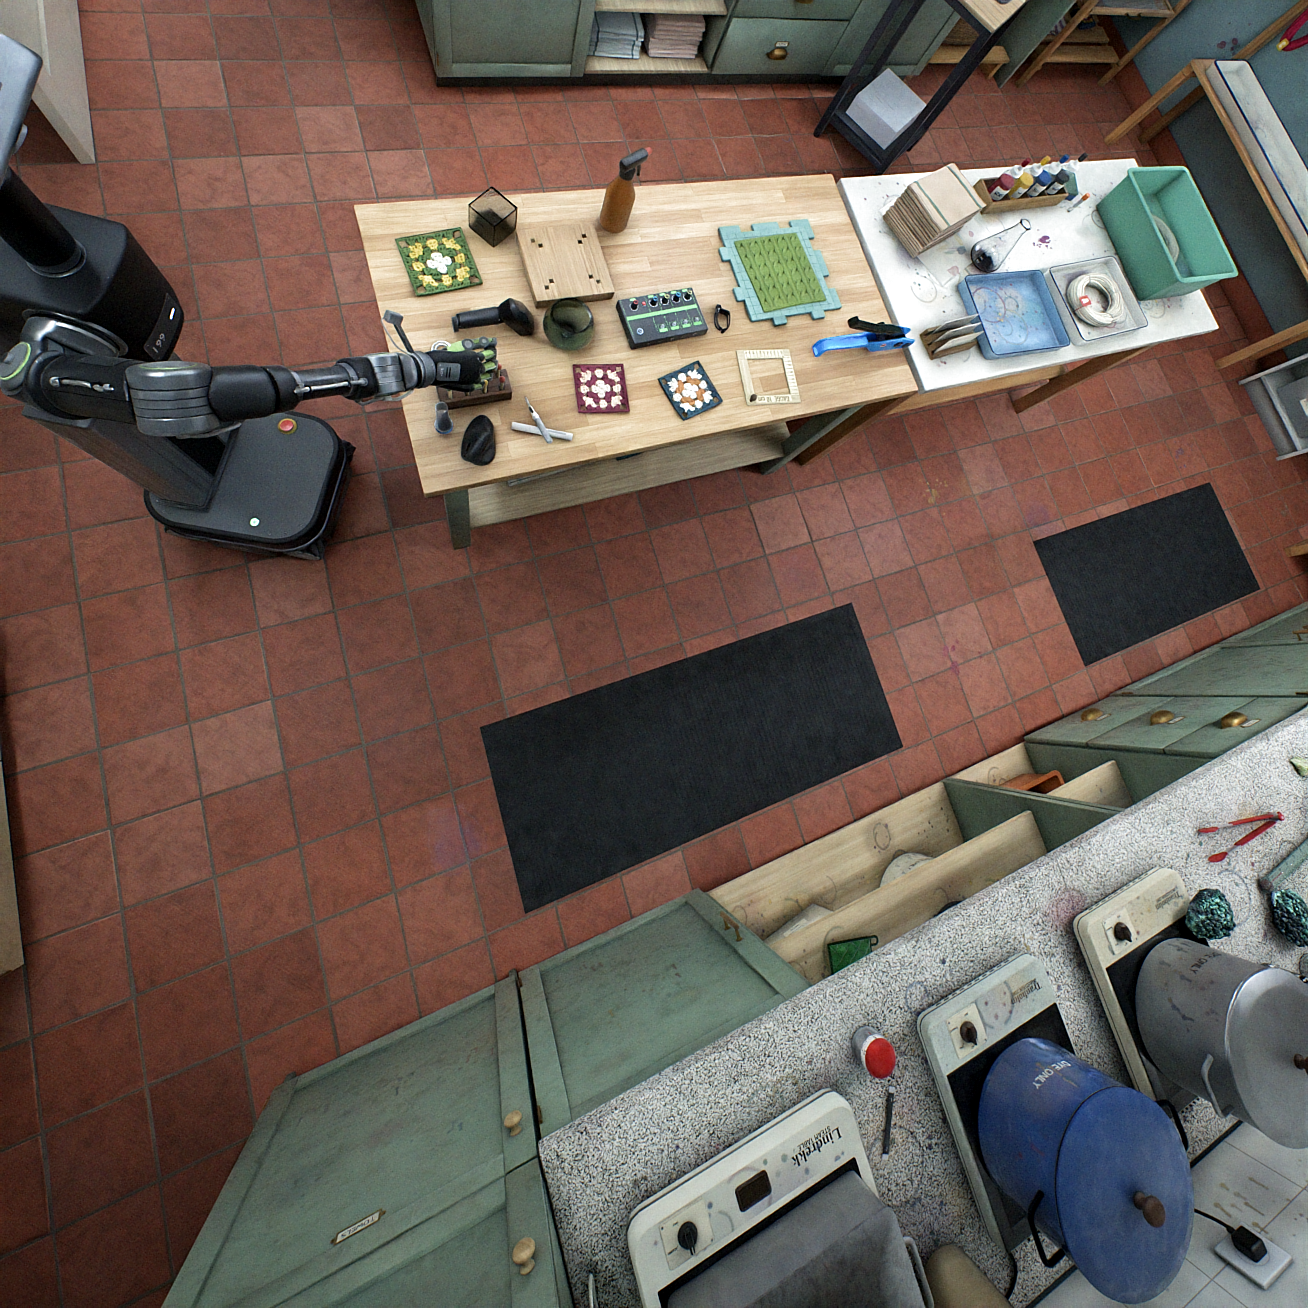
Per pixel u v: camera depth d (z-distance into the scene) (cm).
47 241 86.9
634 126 283.8
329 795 188.2
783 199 185.2
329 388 100.3
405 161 248.7
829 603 249.0
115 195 215.8
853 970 130.3
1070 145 366.5
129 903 169.9
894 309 188.5
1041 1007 131.7
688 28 272.8
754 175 295.8
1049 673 268.6
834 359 175.2
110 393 84.0
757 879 203.6
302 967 176.2
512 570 219.4
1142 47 365.7
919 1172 122.7
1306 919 155.4
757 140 301.7
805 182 189.3
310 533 184.7
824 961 166.2
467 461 140.5
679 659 227.2
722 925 170.1
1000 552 278.0
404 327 144.5
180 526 174.3
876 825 218.8
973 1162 120.4
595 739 212.1
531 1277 87.8
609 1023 143.4
